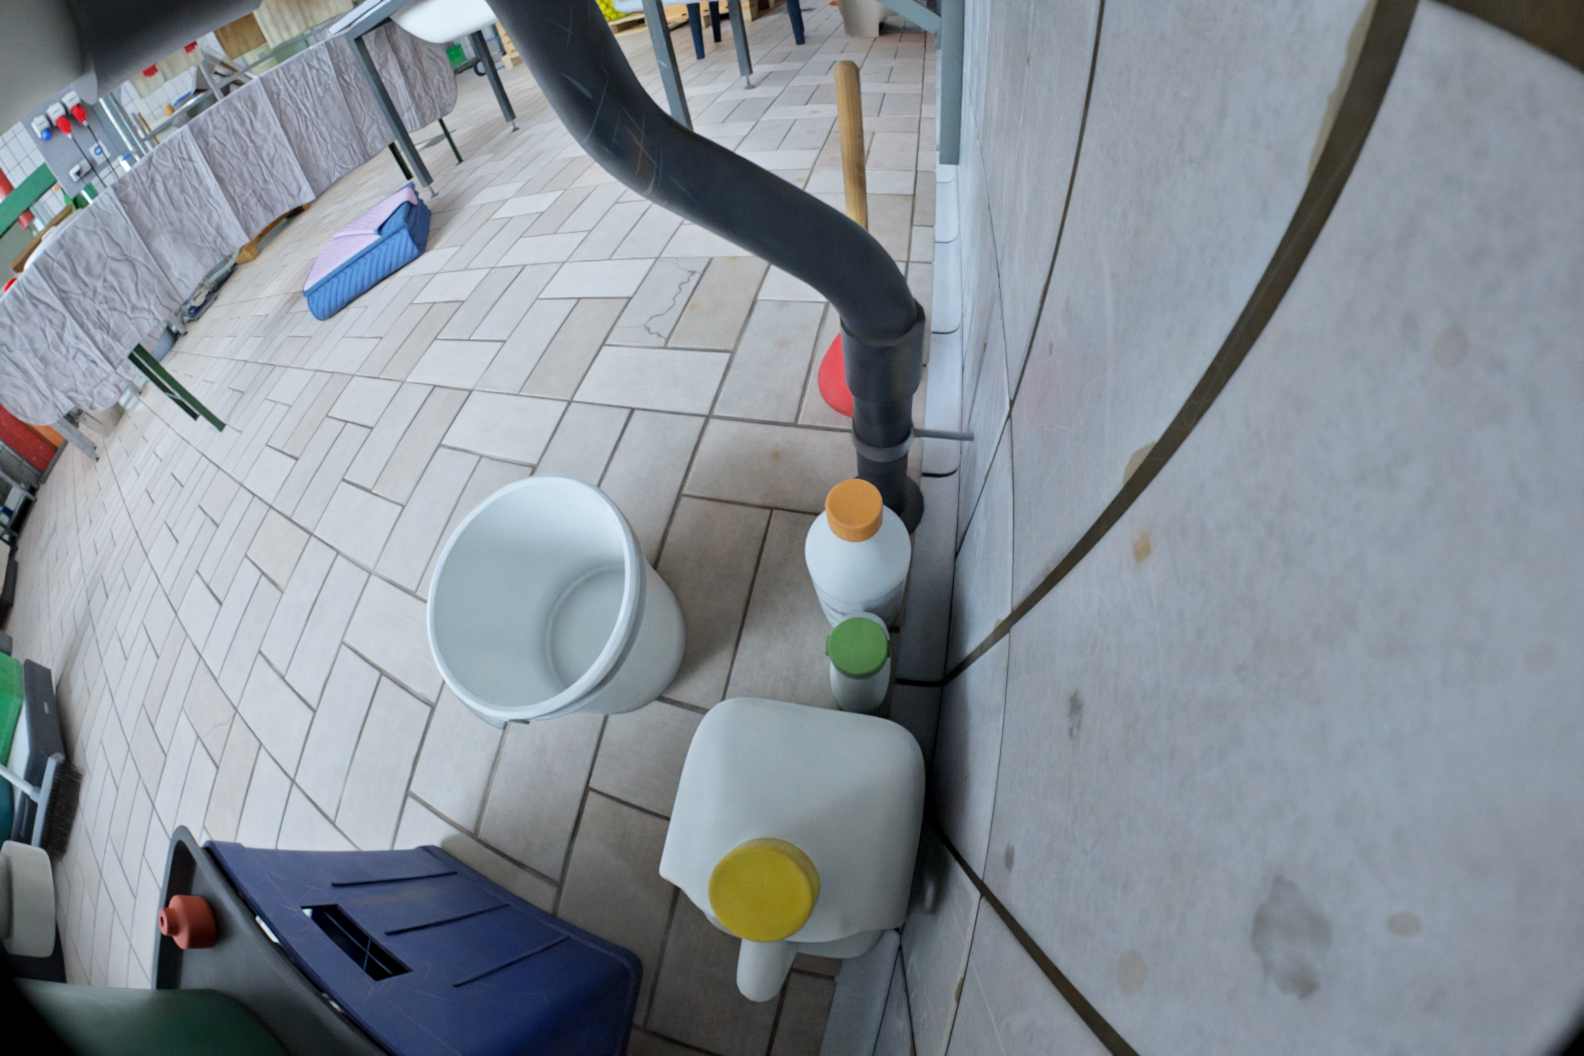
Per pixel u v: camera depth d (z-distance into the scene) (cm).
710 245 96.7
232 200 79.2
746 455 64.9
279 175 93.6
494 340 87.8
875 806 20.2
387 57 120.3
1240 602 5.7
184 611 50.9
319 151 106.1
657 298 87.9
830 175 110.5
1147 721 7.4
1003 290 33.2
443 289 104.7
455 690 30.4
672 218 106.1
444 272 110.8
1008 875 11.7
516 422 73.1
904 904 17.7
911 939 22.7
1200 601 6.8
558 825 37.4
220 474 75.6
